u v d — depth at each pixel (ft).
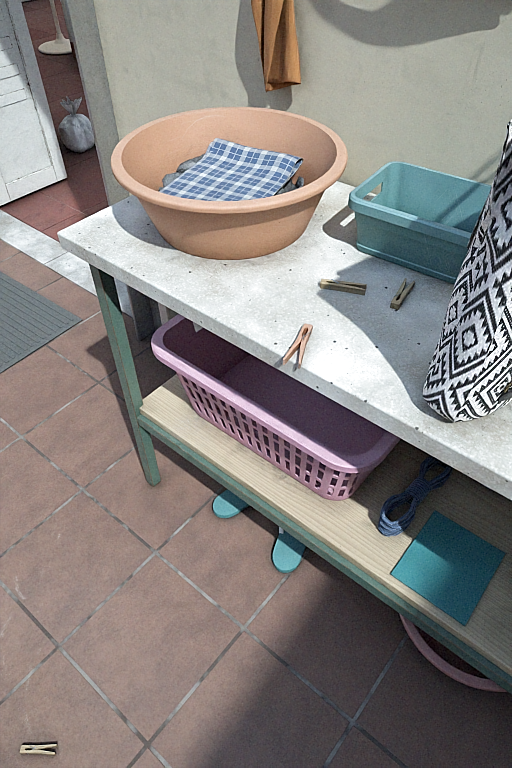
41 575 4.583
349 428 4.260
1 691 3.978
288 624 4.284
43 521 4.938
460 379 2.063
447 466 3.824
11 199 8.965
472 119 3.024
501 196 1.636
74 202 9.015
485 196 3.028
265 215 2.819
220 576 4.561
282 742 3.741
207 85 4.087
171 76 4.266
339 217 3.427
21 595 4.467
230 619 4.318
